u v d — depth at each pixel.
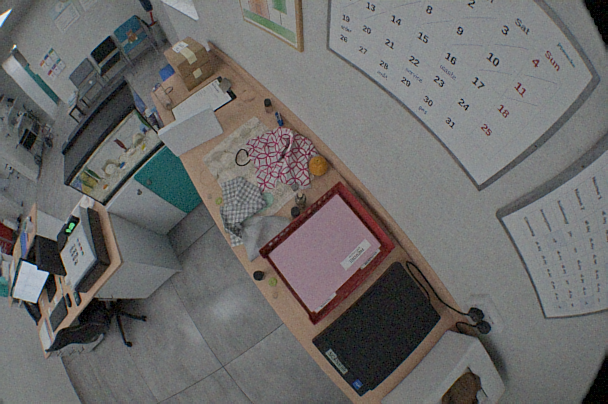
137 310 1.529
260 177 0.836
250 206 0.774
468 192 0.342
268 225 0.753
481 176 0.280
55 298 0.857
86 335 0.912
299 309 0.678
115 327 1.469
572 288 0.109
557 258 0.151
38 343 0.936
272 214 0.788
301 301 0.682
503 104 0.177
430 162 0.402
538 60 0.089
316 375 1.311
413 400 0.413
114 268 0.920
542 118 0.123
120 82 0.826
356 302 0.640
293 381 1.306
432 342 0.586
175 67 0.918
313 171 0.785
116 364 1.333
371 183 0.686
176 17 1.381
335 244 0.707
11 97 1.276
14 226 1.837
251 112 0.949
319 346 0.594
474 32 0.153
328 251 0.702
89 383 1.198
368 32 0.308
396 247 0.715
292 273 0.688
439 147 0.356
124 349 1.396
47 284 0.882
